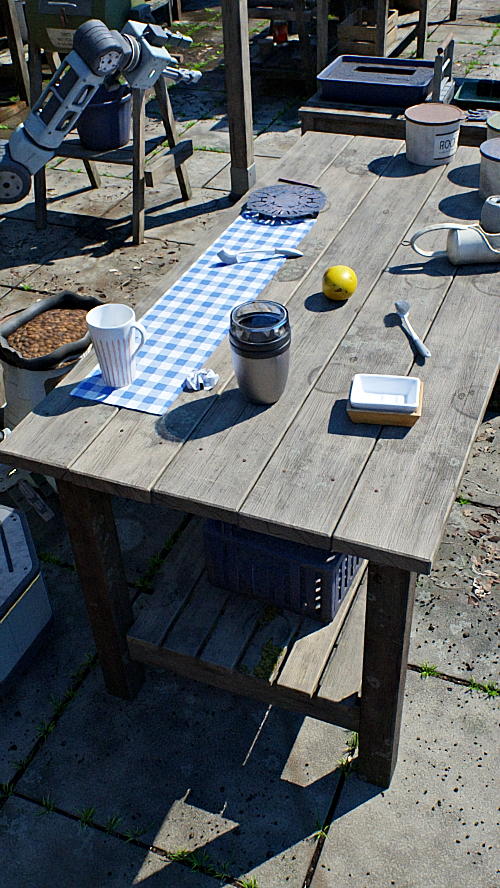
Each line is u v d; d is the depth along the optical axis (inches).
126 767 74.00
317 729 75.99
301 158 96.76
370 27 196.16
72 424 60.70
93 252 149.21
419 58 228.00
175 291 74.40
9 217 162.39
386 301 71.80
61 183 173.41
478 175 90.94
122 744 75.71
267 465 56.36
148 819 70.36
